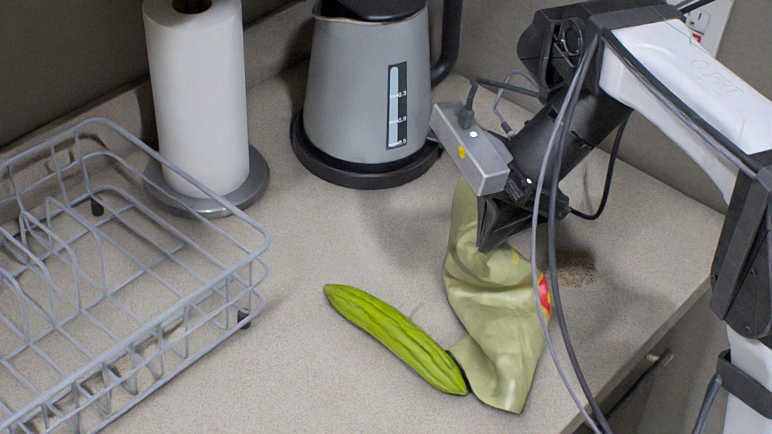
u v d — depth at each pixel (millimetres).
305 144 1248
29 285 1075
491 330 1012
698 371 1381
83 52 1124
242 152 1163
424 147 1235
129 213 1163
